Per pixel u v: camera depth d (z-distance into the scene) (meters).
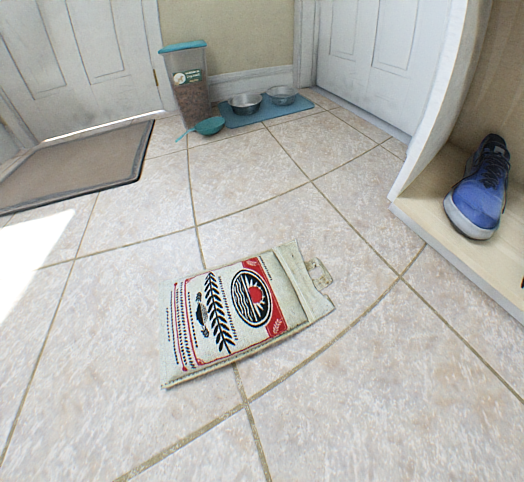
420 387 0.088
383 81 0.741
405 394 0.085
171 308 0.159
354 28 0.804
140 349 0.110
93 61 0.528
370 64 0.780
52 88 0.439
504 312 0.129
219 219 0.361
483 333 0.117
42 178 0.304
